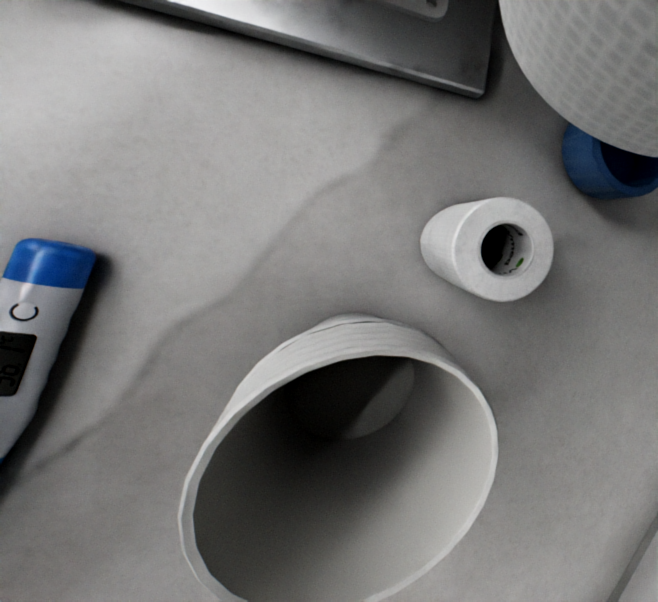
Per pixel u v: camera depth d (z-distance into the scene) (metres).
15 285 0.115
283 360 0.096
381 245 0.197
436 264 0.181
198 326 0.153
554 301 0.260
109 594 0.135
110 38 0.134
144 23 0.140
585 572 0.281
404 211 0.203
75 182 0.130
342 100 0.183
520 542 0.248
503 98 0.234
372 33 0.179
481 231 0.155
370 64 0.182
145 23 0.140
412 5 0.184
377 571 0.102
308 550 0.102
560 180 0.260
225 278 0.158
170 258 0.147
